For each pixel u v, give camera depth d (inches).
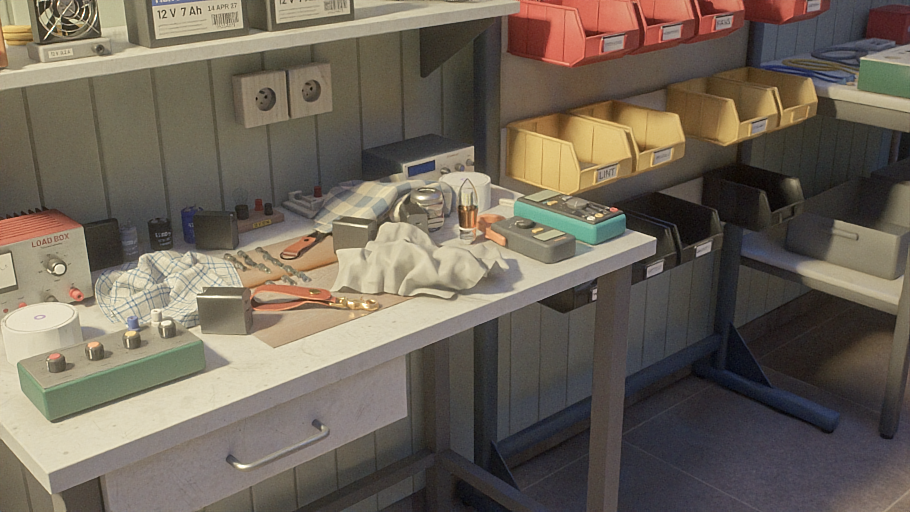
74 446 42.34
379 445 83.92
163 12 52.54
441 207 65.39
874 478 94.32
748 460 97.21
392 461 85.49
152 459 44.27
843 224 101.32
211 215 62.14
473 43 74.45
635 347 105.10
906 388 109.82
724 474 95.08
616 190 89.53
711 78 92.24
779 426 102.84
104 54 51.21
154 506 45.02
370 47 72.19
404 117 76.10
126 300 53.19
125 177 62.56
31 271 53.11
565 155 73.44
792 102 94.05
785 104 94.64
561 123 80.60
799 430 102.11
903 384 98.31
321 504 78.67
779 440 100.43
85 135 60.16
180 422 44.15
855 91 93.16
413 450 86.92
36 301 53.74
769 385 105.93
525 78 78.07
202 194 66.46
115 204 62.61
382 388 52.42
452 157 71.76
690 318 110.68
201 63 63.85
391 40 73.26
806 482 93.80
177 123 63.89
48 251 53.42
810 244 104.56
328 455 80.39
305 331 52.12
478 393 84.84
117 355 46.07
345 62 71.12
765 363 115.32
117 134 61.46
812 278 102.25
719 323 107.89
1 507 63.11
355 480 83.18
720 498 91.60
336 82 71.08
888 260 98.88
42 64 49.10
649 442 100.26
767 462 96.88
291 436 49.21
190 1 53.36
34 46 49.56
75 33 51.15
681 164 95.02
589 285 82.56
